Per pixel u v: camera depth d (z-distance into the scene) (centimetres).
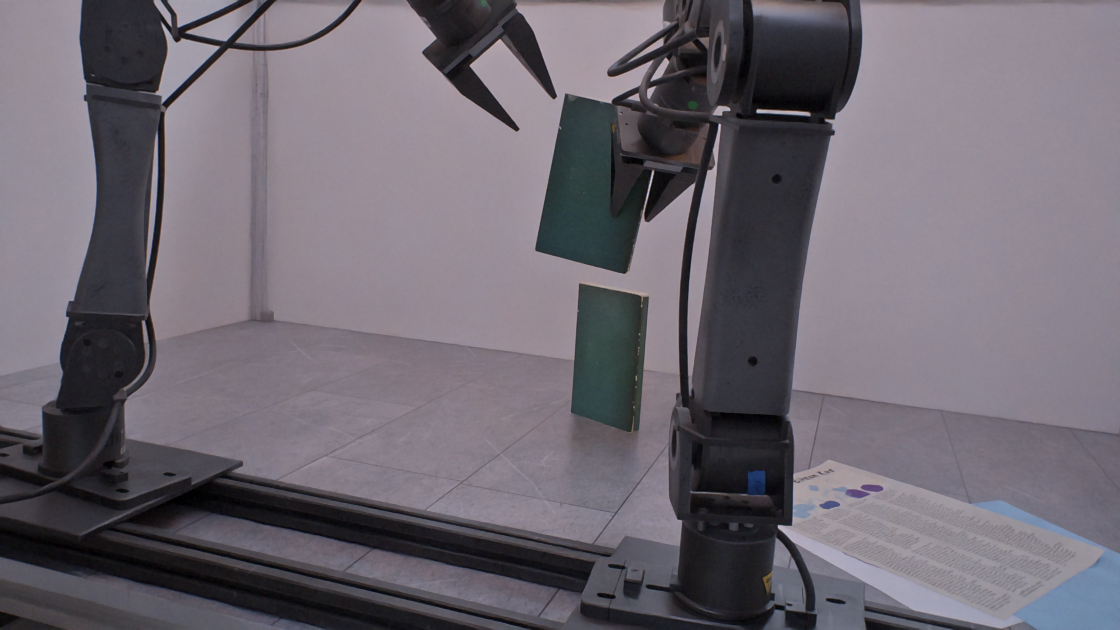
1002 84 127.6
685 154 89.6
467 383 134.4
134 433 103.3
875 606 65.8
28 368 127.8
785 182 54.6
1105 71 123.3
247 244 169.9
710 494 62.8
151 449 87.9
